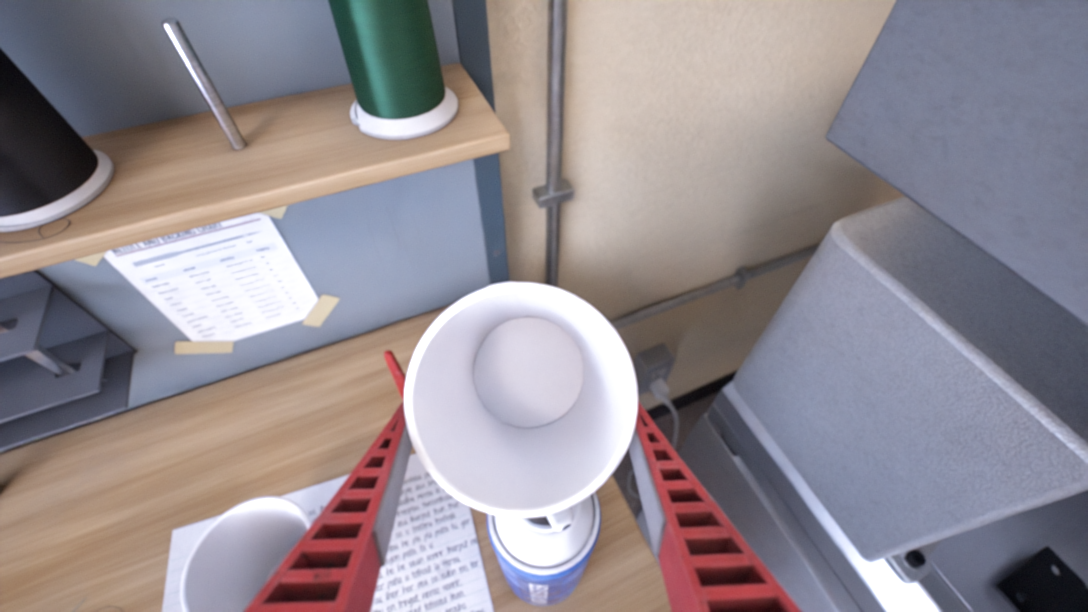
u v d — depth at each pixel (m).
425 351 0.161
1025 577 0.387
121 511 0.400
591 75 0.453
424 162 0.277
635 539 0.390
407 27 0.245
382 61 0.252
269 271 0.410
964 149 0.198
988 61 0.181
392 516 0.141
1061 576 0.385
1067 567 0.389
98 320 0.376
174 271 0.373
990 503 0.285
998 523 0.424
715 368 1.265
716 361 1.226
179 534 0.388
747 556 0.119
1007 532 0.419
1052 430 0.243
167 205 0.244
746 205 0.737
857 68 0.607
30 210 0.229
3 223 0.227
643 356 0.969
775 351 0.425
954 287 0.298
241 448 0.436
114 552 0.380
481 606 0.359
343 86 0.322
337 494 0.134
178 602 0.358
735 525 0.599
